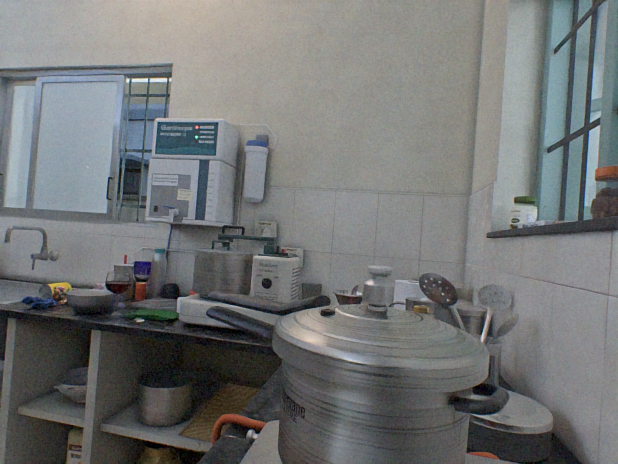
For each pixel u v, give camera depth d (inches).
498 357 36.23
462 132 67.18
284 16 74.81
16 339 58.38
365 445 12.22
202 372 74.62
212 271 54.61
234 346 49.28
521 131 51.11
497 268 47.38
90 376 55.04
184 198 68.89
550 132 48.59
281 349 13.96
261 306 19.37
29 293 80.89
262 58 75.53
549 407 30.98
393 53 70.13
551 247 32.76
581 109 46.34
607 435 23.22
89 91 86.34
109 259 81.19
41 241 85.02
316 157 72.62
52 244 84.37
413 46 69.40
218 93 77.32
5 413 58.00
